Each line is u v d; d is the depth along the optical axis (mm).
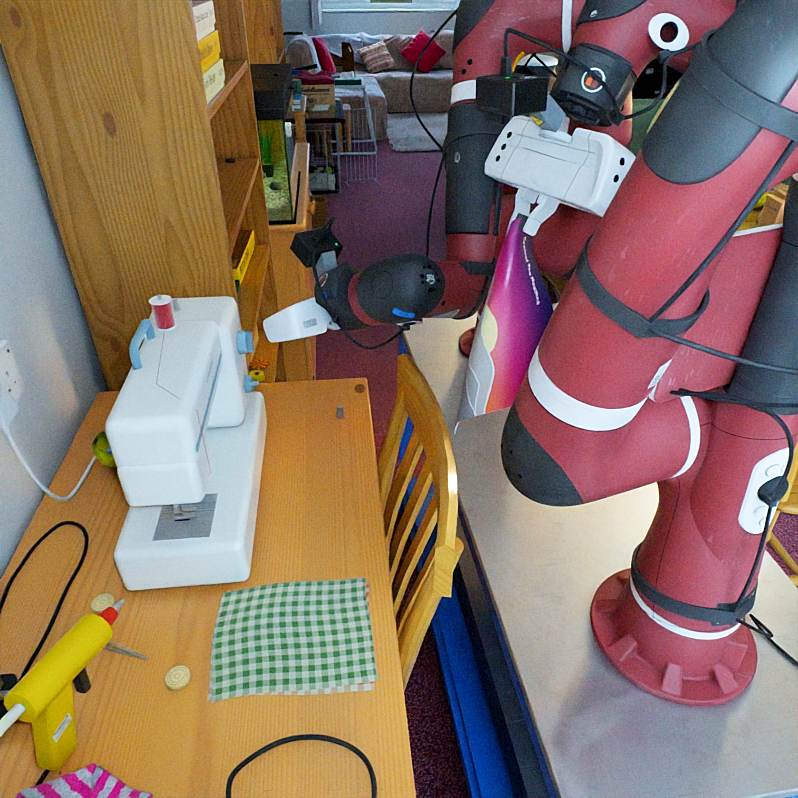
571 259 1132
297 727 714
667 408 647
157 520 864
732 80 342
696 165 372
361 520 981
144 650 795
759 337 579
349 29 7730
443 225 4281
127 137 1060
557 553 967
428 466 998
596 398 524
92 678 763
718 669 779
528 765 1143
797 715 758
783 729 744
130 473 749
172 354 842
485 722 1310
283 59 3445
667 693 770
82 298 1211
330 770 676
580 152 687
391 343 2938
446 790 1342
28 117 1029
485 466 1136
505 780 1217
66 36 972
